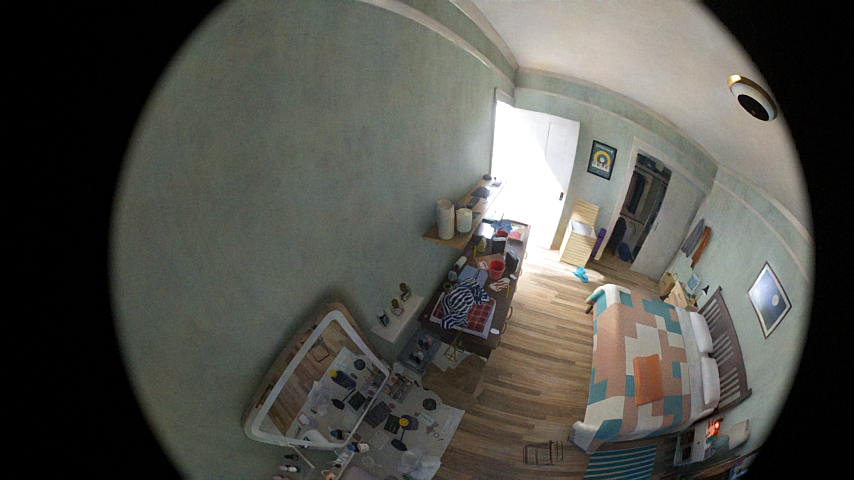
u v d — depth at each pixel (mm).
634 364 990
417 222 908
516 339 1931
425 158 792
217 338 142
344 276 563
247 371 211
